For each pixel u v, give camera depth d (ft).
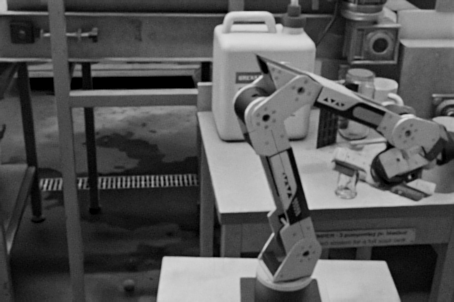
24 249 9.052
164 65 14.502
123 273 8.624
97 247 9.151
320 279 4.033
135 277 8.553
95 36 6.301
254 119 3.064
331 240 4.636
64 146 6.483
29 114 8.996
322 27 6.738
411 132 3.392
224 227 4.509
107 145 12.186
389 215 4.571
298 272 3.544
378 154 3.742
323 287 3.961
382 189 3.845
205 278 4.006
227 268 4.107
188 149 12.138
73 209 6.790
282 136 3.174
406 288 8.520
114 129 12.863
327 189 4.718
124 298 8.157
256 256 9.072
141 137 12.559
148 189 10.708
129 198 10.421
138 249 9.137
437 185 4.697
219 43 5.210
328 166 5.055
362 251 6.761
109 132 12.725
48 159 11.584
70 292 8.231
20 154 11.731
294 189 3.306
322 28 6.742
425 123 3.398
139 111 13.750
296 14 5.267
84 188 10.677
